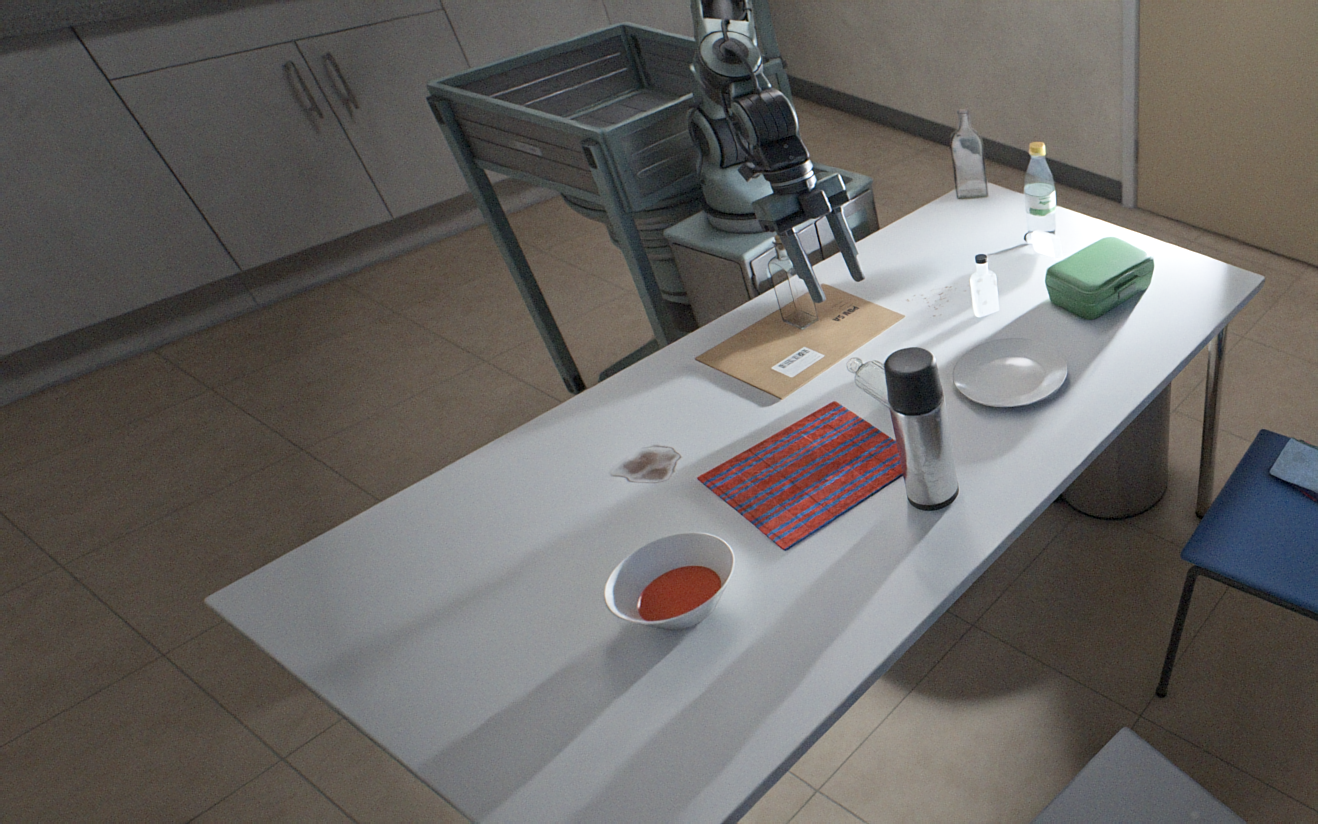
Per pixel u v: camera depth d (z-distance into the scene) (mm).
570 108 2092
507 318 2845
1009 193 2201
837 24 3943
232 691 1840
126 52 2339
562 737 1074
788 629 1210
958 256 1963
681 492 1384
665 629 1179
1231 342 3027
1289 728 1946
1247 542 1741
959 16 3607
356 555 1252
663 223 2049
